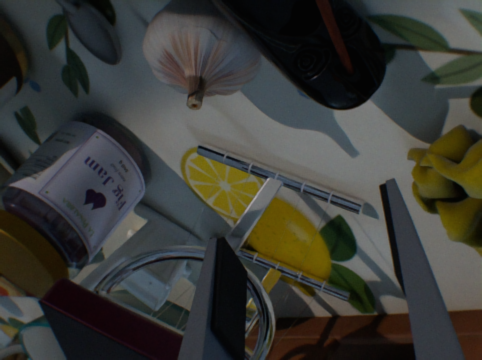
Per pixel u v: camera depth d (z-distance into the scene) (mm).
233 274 191
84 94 464
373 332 460
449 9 289
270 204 447
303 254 468
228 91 350
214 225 496
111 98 452
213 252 190
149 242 512
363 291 463
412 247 159
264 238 477
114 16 396
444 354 132
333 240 441
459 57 303
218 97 401
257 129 404
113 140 456
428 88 324
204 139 434
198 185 472
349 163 386
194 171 463
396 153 363
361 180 390
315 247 455
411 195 379
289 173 417
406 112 341
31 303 819
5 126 549
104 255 620
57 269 421
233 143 423
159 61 336
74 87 464
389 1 302
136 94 437
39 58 461
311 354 482
